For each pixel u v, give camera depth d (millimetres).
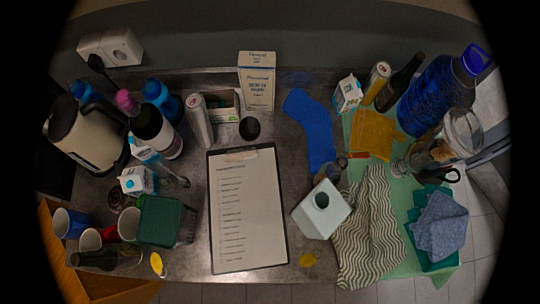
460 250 1444
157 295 1349
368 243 601
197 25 516
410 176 655
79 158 521
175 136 579
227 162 653
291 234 607
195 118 555
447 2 427
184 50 589
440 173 588
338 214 418
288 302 1359
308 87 723
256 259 584
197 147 669
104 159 578
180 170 649
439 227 529
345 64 649
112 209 554
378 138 676
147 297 1193
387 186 628
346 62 641
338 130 692
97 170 594
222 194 628
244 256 585
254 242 595
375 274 555
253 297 1364
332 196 427
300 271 582
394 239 600
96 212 610
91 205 615
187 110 538
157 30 519
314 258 588
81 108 474
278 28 533
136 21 488
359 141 672
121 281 865
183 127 686
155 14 477
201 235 602
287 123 695
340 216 417
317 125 692
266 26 527
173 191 632
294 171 654
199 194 632
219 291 1369
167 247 461
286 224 614
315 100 719
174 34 536
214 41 565
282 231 604
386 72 582
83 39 488
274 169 650
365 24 514
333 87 723
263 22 516
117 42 483
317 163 656
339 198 426
